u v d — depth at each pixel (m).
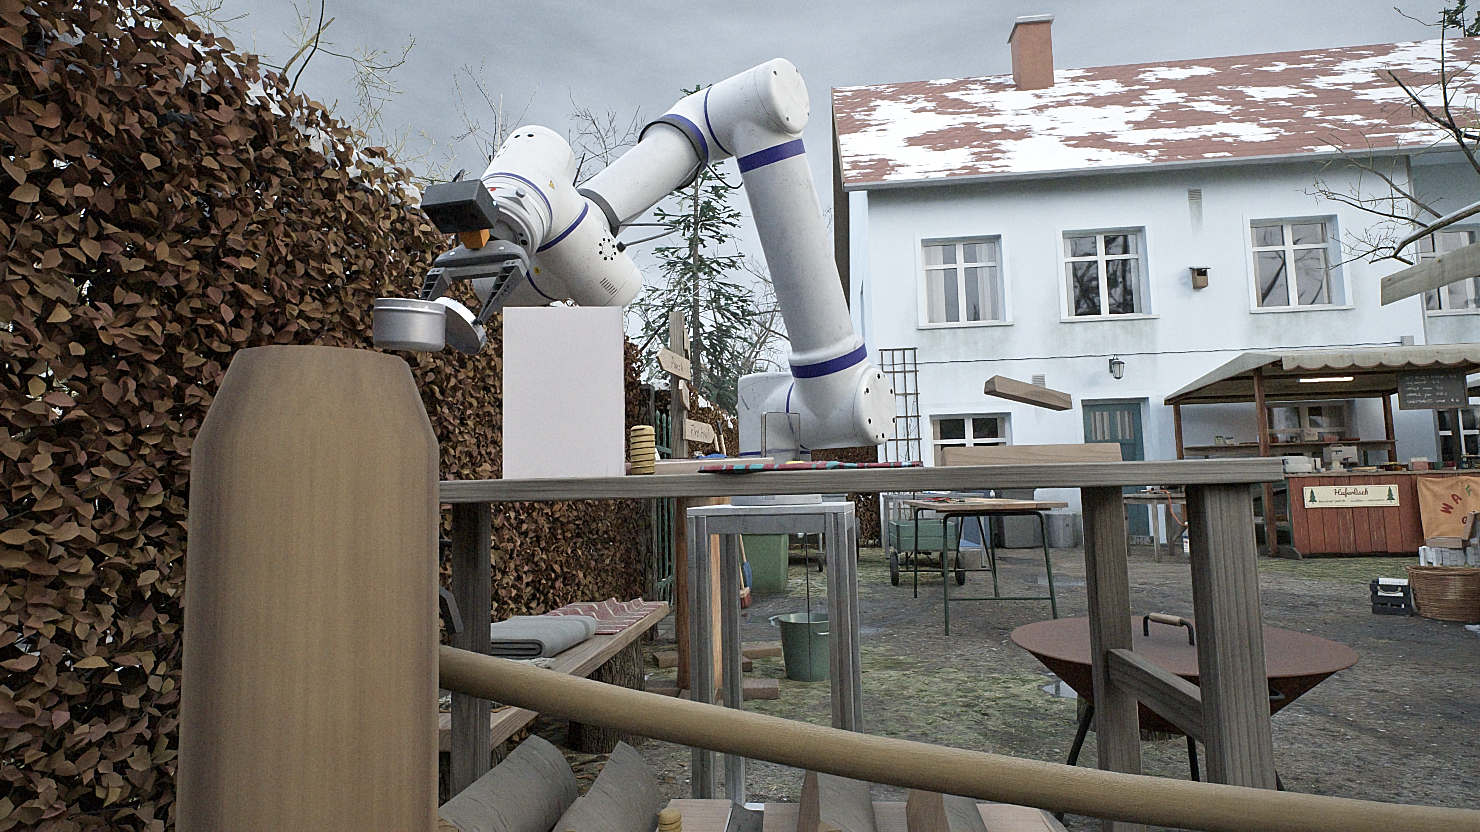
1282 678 1.645
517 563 2.856
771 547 6.655
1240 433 10.792
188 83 1.365
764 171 1.434
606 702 0.246
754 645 4.149
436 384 2.245
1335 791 2.152
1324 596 5.652
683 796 2.237
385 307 0.765
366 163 1.961
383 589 0.201
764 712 3.065
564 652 2.057
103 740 1.454
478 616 1.054
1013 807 0.955
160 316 1.292
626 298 1.090
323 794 0.188
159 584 1.352
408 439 0.213
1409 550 8.128
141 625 1.293
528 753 0.982
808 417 1.586
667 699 0.248
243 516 0.189
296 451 0.193
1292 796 0.226
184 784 0.189
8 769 1.078
